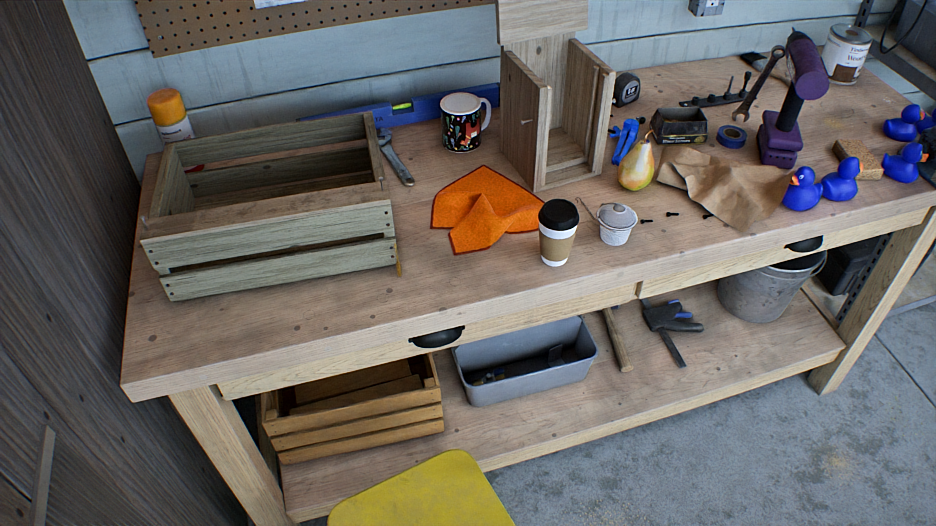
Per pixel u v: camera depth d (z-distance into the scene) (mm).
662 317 1816
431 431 1556
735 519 1660
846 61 1486
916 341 2076
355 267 1052
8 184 759
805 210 1183
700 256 1123
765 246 1167
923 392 1935
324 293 1036
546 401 1650
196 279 987
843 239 1348
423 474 1079
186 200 1131
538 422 1606
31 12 910
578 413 1624
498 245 1115
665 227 1147
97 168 1112
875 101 1477
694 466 1775
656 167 1274
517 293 1038
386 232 1025
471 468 1087
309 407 1578
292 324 990
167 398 1244
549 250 1044
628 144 1302
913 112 1312
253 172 1186
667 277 1234
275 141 1152
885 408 1892
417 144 1329
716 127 1379
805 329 1809
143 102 1245
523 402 1648
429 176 1252
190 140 1107
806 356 1741
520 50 1162
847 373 1990
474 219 1140
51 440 721
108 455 893
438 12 1316
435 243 1118
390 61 1361
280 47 1263
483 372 1711
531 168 1190
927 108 2036
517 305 1059
